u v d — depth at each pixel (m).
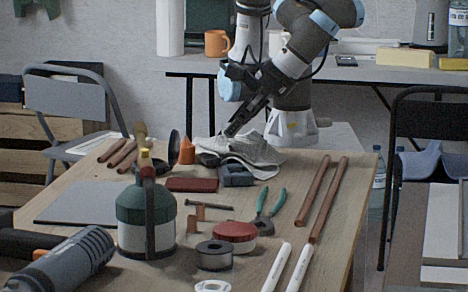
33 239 1.634
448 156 3.735
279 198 1.974
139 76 4.736
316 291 1.582
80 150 3.794
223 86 2.466
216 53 4.084
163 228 1.698
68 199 1.968
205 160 2.126
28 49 4.806
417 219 2.142
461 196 2.196
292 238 1.798
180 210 1.934
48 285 1.470
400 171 3.591
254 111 2.120
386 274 1.863
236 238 1.715
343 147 2.510
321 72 3.936
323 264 1.686
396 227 2.096
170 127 4.771
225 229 1.742
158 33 4.107
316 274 1.646
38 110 3.686
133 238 1.694
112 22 4.695
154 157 2.264
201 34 4.272
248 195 2.020
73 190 2.020
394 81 3.892
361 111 4.582
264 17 2.397
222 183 2.069
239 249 1.723
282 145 2.514
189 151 2.203
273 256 1.718
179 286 1.598
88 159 2.247
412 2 4.417
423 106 3.330
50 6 4.587
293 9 2.172
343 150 2.485
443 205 2.176
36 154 4.516
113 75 4.759
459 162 3.670
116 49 4.724
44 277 1.473
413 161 3.674
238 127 2.172
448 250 1.930
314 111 4.623
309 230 1.836
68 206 1.929
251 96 2.157
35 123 4.479
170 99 4.736
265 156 2.198
